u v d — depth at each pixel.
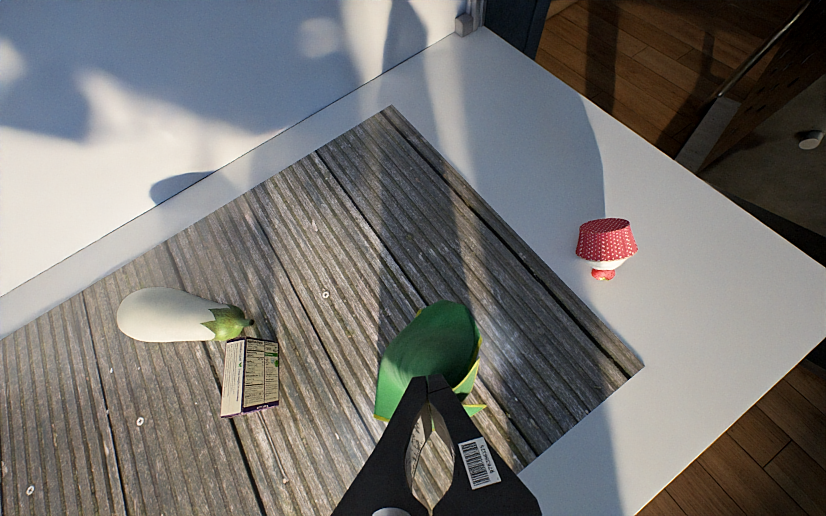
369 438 0.357
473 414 0.341
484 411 0.354
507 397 0.357
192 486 0.359
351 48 0.520
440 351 0.254
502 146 0.496
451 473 0.335
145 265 0.484
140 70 0.384
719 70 1.404
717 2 1.569
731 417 0.328
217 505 0.349
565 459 0.330
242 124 0.511
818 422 0.884
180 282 0.465
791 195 0.571
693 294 0.379
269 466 0.357
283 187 0.512
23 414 0.415
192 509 0.350
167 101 0.426
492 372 0.368
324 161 0.523
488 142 0.502
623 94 1.414
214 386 0.400
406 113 0.547
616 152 0.468
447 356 0.251
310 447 0.360
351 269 0.441
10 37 0.308
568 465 0.328
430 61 0.592
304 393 0.384
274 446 0.365
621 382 0.349
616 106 1.393
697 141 1.160
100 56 0.355
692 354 0.354
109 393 0.412
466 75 0.566
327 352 0.400
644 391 0.346
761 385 0.335
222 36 0.406
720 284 0.379
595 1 1.677
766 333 0.354
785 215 0.603
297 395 0.384
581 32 1.599
